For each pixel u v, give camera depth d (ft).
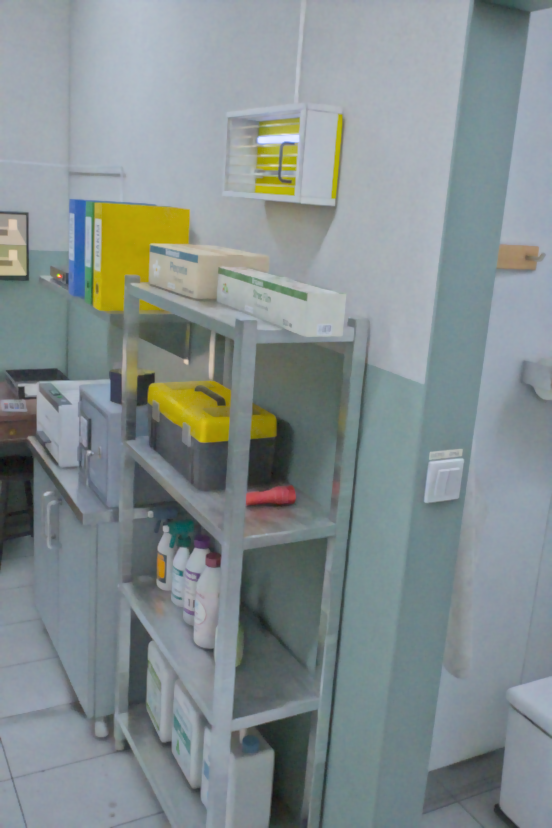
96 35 11.221
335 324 5.263
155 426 7.345
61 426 8.959
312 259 6.466
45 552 9.915
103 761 8.401
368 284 5.803
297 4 6.450
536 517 7.791
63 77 12.535
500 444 7.325
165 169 9.194
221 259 6.552
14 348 13.231
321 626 6.351
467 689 7.965
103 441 8.072
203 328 8.487
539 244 6.936
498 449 7.329
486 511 7.450
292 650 7.138
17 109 12.352
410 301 5.387
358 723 6.249
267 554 7.465
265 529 5.891
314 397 6.559
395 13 5.356
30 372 13.304
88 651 8.320
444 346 5.219
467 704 8.022
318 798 6.708
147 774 7.662
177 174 8.884
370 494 5.930
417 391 5.375
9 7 11.956
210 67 7.969
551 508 7.857
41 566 10.176
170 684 7.856
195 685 6.496
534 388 7.179
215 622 6.960
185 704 7.441
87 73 11.708
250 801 6.792
